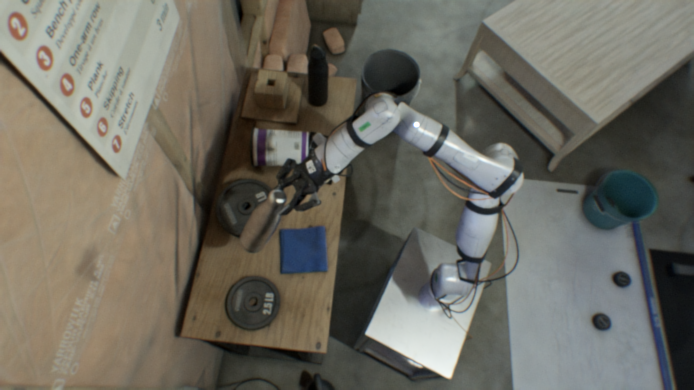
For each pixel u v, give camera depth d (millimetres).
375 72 2437
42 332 732
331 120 1631
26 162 641
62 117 712
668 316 2165
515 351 2068
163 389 1307
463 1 2980
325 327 1329
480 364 2041
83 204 802
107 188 881
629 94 2134
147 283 1120
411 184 2404
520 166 989
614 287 2213
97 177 846
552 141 2379
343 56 2746
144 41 898
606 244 2305
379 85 2552
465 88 2684
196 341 1596
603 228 2324
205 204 1515
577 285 2210
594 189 2434
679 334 2132
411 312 1553
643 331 2131
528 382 2016
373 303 2134
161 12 959
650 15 2353
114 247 942
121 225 954
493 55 2369
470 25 2895
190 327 1313
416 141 964
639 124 2627
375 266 2209
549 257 2263
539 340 2093
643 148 2560
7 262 635
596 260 2267
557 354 2071
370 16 2891
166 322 1298
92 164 822
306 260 1399
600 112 2084
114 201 908
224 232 1437
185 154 1261
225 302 1347
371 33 2832
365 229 2287
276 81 1564
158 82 1053
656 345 2096
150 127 1075
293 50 2424
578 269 2244
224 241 1425
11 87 604
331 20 2838
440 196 2382
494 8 2965
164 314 1283
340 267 2199
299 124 1618
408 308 1558
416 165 2453
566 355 2071
